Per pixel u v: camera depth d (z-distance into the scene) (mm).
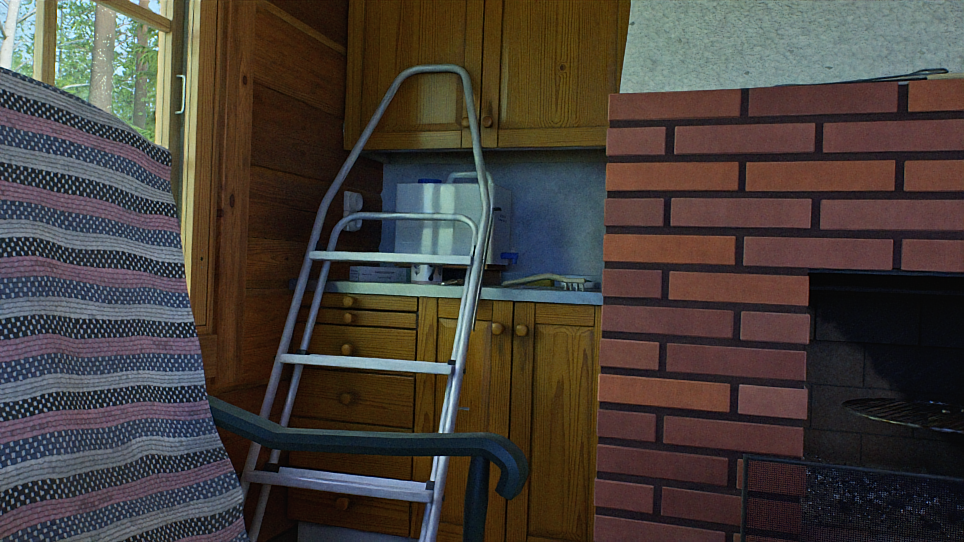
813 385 1971
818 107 1449
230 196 1977
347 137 2553
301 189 2340
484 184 2164
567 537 2030
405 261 2082
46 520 934
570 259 2657
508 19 2383
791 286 1463
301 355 2003
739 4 1657
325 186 2483
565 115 2321
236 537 1187
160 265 1238
